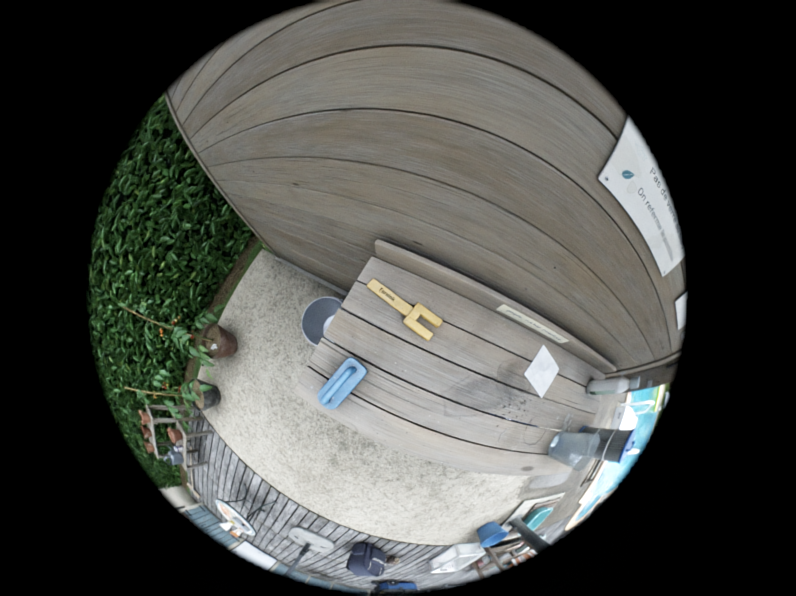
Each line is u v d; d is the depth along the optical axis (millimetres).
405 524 666
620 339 238
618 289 176
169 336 908
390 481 880
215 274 1376
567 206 173
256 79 122
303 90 172
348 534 587
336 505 765
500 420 385
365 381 450
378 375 455
